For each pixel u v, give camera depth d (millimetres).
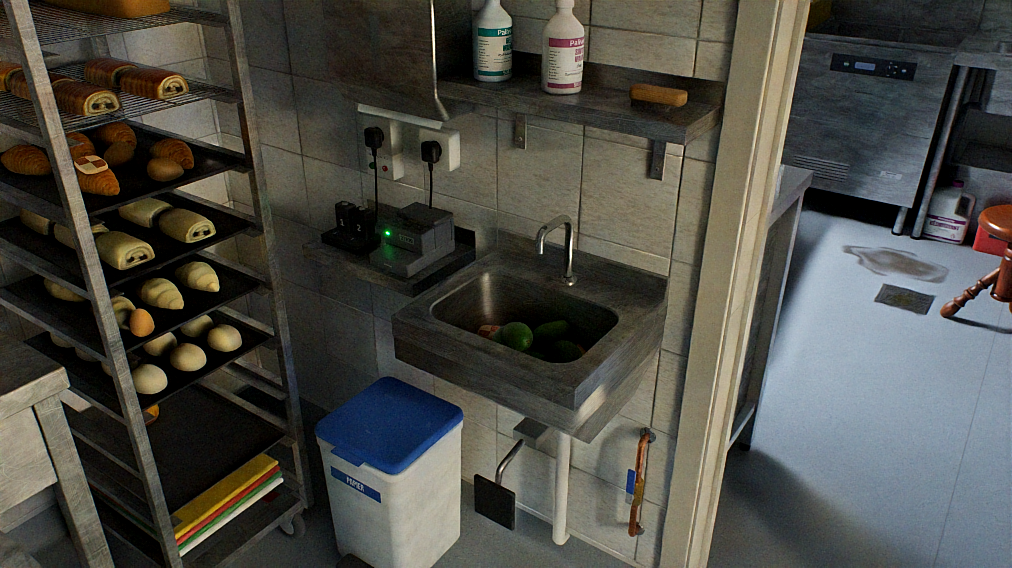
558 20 1310
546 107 1336
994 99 3439
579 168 1514
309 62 1832
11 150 1508
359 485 1825
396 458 1744
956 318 3111
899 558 2039
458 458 1946
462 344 1368
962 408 2600
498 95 1384
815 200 4186
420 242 1631
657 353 1581
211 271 1693
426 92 1490
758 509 2187
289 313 2301
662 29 1310
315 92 1861
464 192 1712
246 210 2219
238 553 1862
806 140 3839
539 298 1569
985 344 2945
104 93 1334
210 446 1876
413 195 1807
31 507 1993
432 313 1482
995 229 2802
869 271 3463
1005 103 3422
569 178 1537
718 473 1718
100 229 1541
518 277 1586
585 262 1578
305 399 2439
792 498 2226
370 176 1866
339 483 1878
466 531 2107
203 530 1794
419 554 1926
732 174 1331
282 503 1988
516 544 2068
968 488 2269
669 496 1707
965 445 2435
